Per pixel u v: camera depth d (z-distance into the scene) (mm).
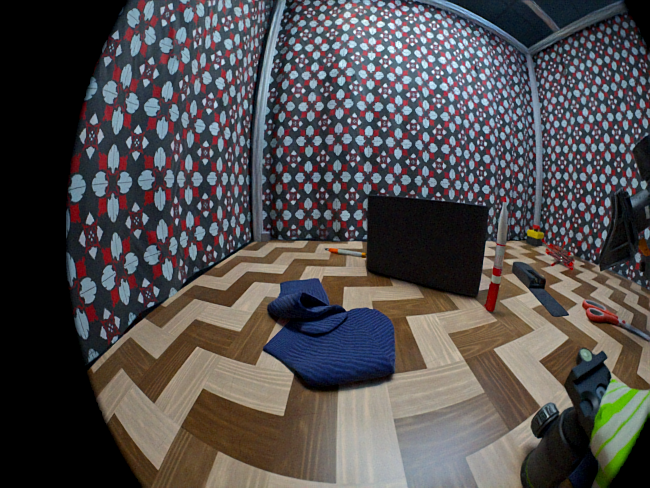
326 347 197
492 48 643
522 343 190
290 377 159
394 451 101
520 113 705
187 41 158
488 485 60
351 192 669
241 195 548
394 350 207
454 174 705
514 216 801
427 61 638
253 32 408
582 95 385
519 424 95
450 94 654
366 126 662
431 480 76
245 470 62
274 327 228
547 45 475
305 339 211
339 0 540
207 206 361
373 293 346
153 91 122
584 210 481
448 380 164
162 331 134
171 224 225
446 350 207
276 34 509
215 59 285
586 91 353
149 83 107
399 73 637
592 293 243
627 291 176
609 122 272
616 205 126
